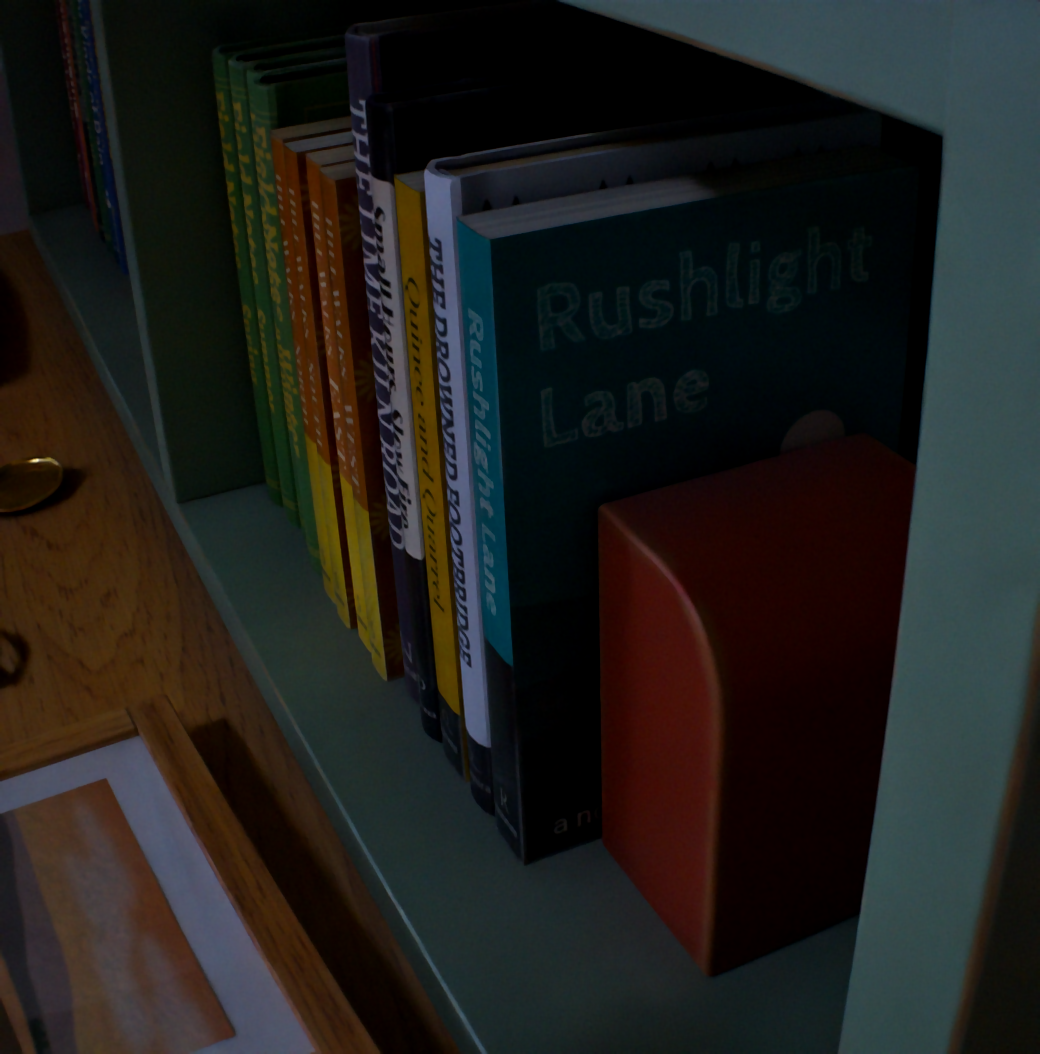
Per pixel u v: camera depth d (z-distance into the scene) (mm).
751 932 400
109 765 500
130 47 552
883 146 484
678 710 375
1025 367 125
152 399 641
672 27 171
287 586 591
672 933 417
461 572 423
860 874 411
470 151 405
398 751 498
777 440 413
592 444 385
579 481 388
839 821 394
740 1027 386
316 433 530
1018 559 132
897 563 373
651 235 363
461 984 405
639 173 381
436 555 444
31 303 951
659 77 420
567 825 447
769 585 361
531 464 379
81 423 784
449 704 472
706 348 387
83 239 993
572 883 439
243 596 586
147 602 625
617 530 381
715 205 367
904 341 417
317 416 522
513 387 366
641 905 430
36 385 832
